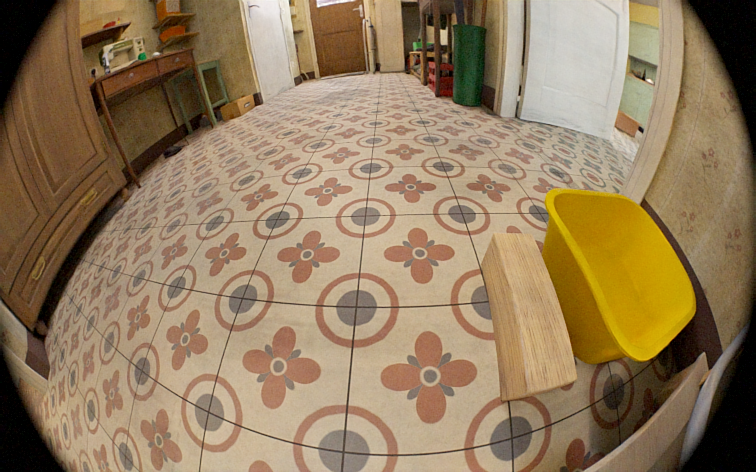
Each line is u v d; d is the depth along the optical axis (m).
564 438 0.128
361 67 2.940
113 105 0.644
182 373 0.228
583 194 0.277
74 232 0.392
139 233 0.516
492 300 0.283
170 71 0.883
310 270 0.371
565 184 0.502
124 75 0.520
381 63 2.515
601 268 0.290
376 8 1.960
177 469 0.106
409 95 1.314
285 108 1.405
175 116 1.416
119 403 0.143
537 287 0.226
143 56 0.629
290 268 0.377
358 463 0.163
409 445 0.176
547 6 0.466
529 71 0.741
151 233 0.504
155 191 0.749
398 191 0.513
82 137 0.370
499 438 0.161
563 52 0.614
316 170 0.624
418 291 0.327
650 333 0.141
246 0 1.115
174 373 0.225
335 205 0.495
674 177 0.143
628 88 1.491
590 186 0.492
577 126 0.866
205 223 0.501
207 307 0.321
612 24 0.343
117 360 0.206
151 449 0.110
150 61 0.675
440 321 0.288
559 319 0.190
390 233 0.419
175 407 0.183
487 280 0.311
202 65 1.219
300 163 0.671
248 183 0.622
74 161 0.352
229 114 1.535
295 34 2.514
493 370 0.226
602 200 0.276
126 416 0.132
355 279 0.352
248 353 0.266
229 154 0.860
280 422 0.198
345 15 2.333
